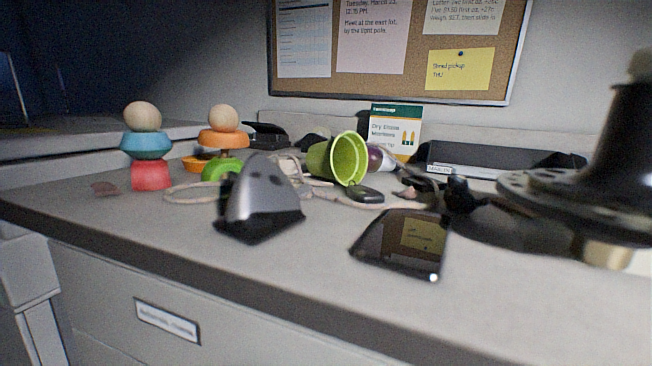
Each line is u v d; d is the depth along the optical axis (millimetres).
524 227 344
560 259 275
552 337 178
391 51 693
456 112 688
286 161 502
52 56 1185
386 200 417
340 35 727
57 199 354
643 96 221
